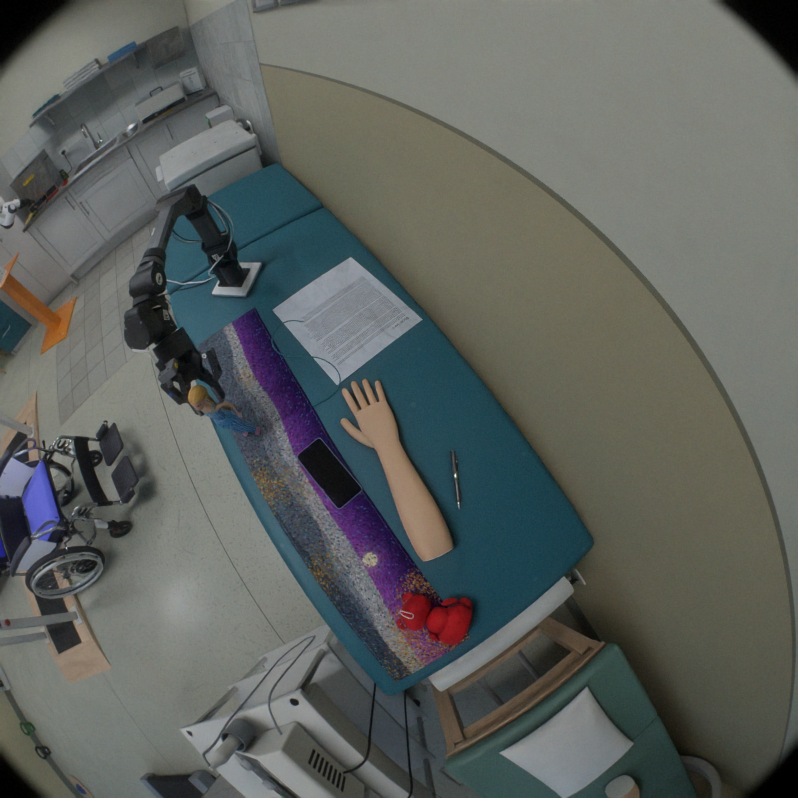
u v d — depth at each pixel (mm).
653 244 293
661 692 695
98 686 947
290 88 736
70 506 1340
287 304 928
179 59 1108
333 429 814
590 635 1195
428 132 494
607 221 335
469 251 657
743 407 264
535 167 375
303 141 959
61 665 911
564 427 712
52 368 1643
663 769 366
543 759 454
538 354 661
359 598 688
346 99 592
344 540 731
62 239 1464
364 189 857
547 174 366
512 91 295
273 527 736
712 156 144
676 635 551
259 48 644
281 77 717
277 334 896
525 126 330
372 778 436
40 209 1098
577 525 740
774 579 227
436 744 1034
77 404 1553
